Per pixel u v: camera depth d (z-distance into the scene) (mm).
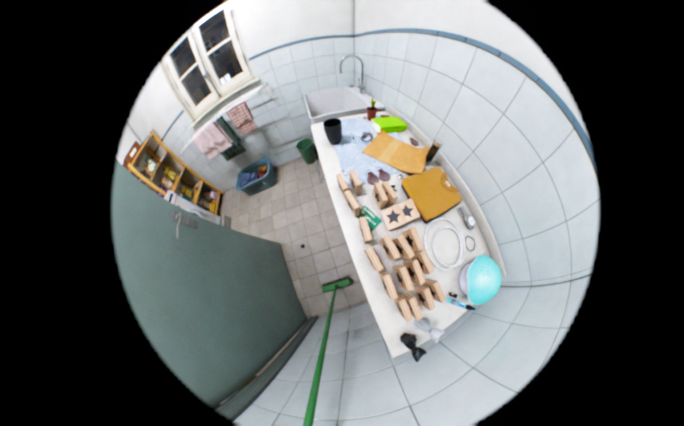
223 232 507
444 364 144
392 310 300
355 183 389
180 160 556
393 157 521
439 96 357
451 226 399
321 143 569
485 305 269
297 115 1117
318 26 324
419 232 394
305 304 961
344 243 1205
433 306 243
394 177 483
